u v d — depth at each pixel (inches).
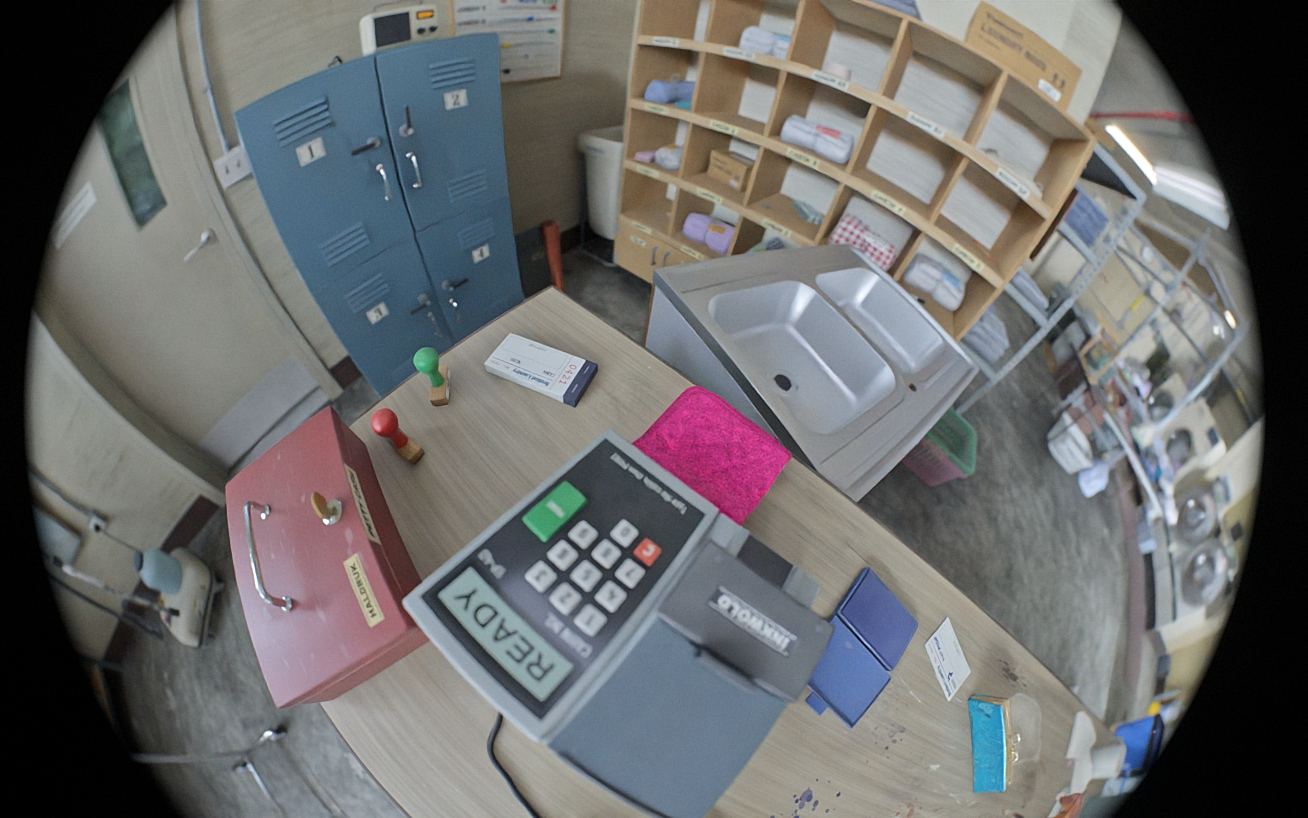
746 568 8.44
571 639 7.51
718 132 52.22
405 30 19.93
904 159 38.98
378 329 39.95
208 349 28.30
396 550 10.35
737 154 54.30
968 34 13.83
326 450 9.95
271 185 17.44
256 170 15.01
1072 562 47.03
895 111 26.26
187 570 20.44
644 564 9.43
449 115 28.88
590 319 19.79
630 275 81.56
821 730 9.08
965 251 30.91
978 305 34.77
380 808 17.97
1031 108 15.75
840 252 37.50
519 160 56.89
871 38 27.83
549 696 6.38
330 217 25.56
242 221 22.89
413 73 21.69
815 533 14.02
